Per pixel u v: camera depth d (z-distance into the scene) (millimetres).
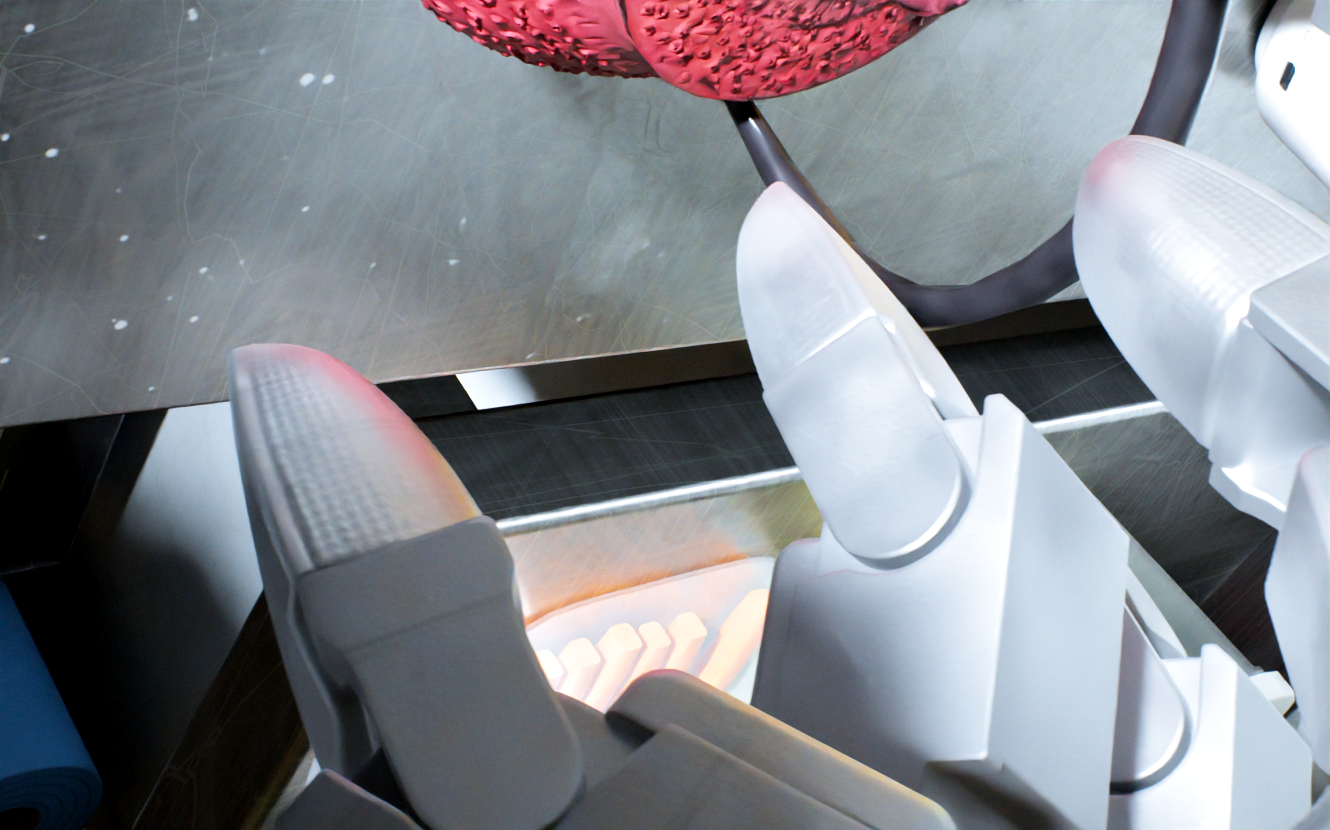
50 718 1597
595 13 283
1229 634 916
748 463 572
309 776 261
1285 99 511
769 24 288
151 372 384
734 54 290
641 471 548
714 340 492
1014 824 192
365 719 138
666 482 550
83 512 1565
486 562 141
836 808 129
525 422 540
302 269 384
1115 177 219
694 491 554
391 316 411
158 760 1704
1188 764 228
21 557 1587
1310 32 496
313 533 144
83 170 334
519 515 515
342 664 137
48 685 1630
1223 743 227
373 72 353
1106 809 196
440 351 431
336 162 366
